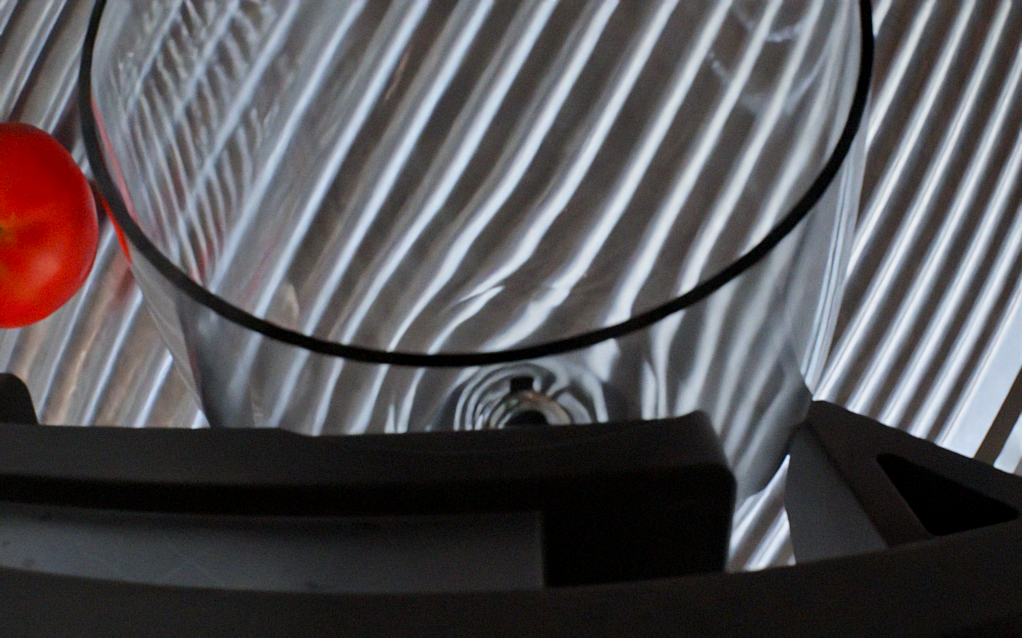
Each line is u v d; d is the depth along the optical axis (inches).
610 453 2.00
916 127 12.42
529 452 2.02
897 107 12.34
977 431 13.55
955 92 12.44
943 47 12.22
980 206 12.82
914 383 13.13
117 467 1.99
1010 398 13.54
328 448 2.08
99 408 11.08
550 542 1.99
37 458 2.02
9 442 2.10
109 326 10.91
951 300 13.01
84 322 10.89
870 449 3.66
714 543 2.00
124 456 2.05
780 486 12.97
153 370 11.05
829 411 4.07
